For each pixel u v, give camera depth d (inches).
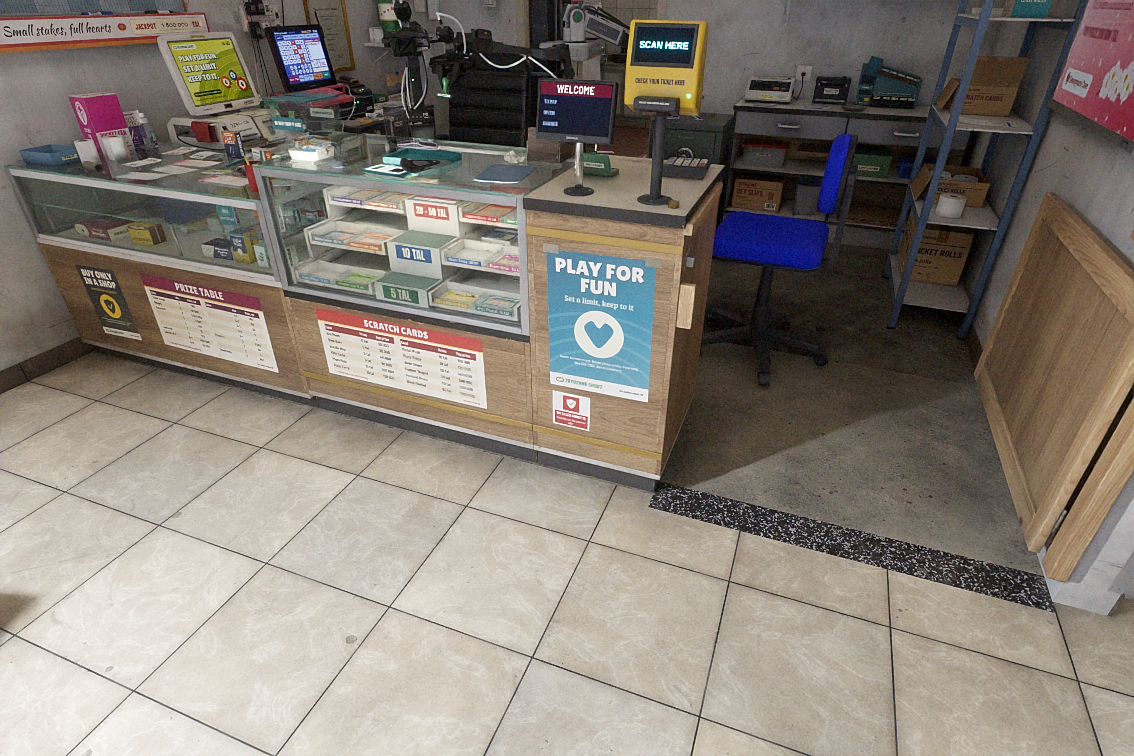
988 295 107.50
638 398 70.98
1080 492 60.24
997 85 106.46
